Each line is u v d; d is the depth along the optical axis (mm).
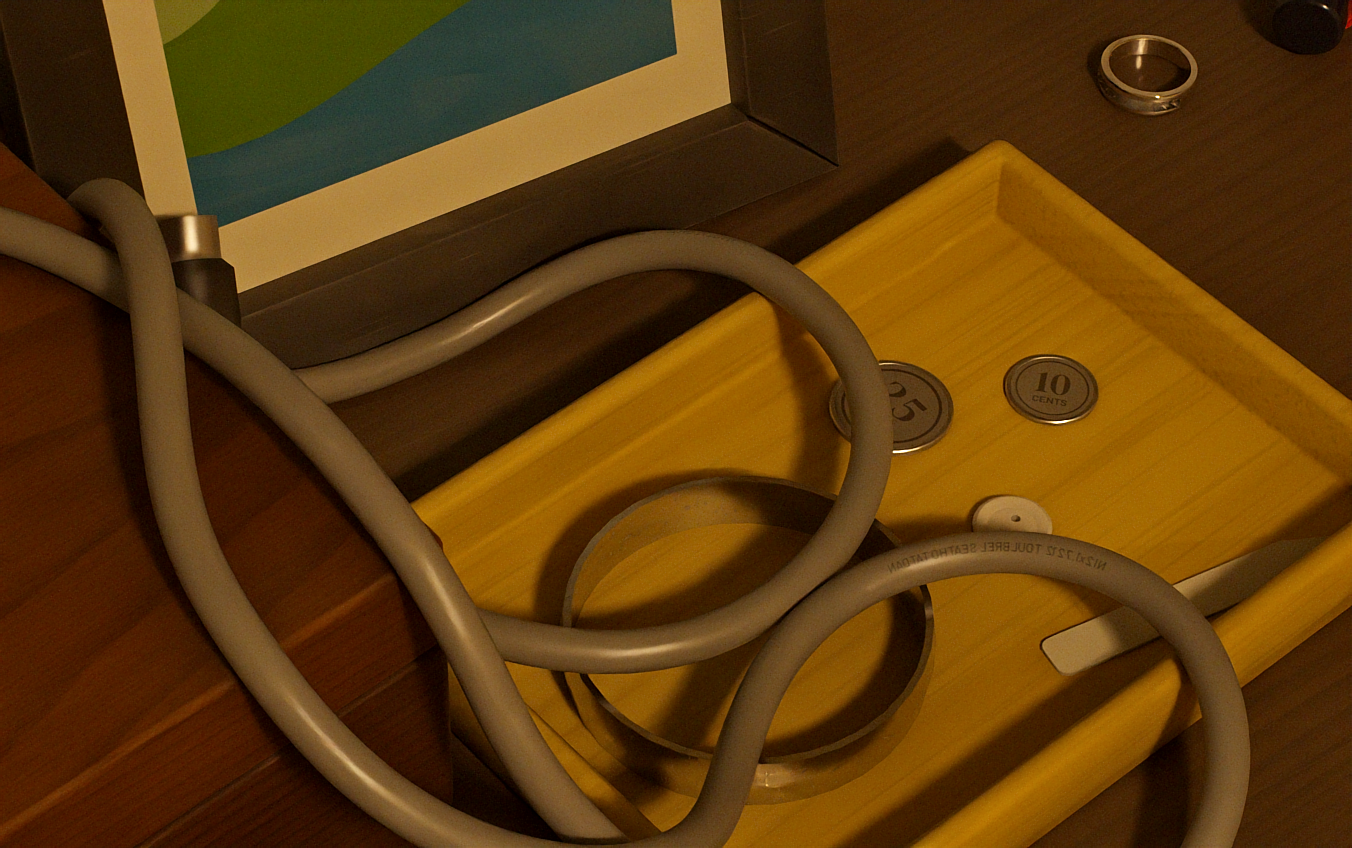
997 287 731
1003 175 735
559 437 683
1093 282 729
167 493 566
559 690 662
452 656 571
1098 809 651
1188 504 694
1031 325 724
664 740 640
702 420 706
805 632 647
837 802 646
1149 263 714
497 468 677
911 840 641
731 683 664
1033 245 738
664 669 648
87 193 622
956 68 779
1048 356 717
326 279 705
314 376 705
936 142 764
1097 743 638
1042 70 779
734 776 616
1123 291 722
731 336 703
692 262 710
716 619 648
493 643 573
